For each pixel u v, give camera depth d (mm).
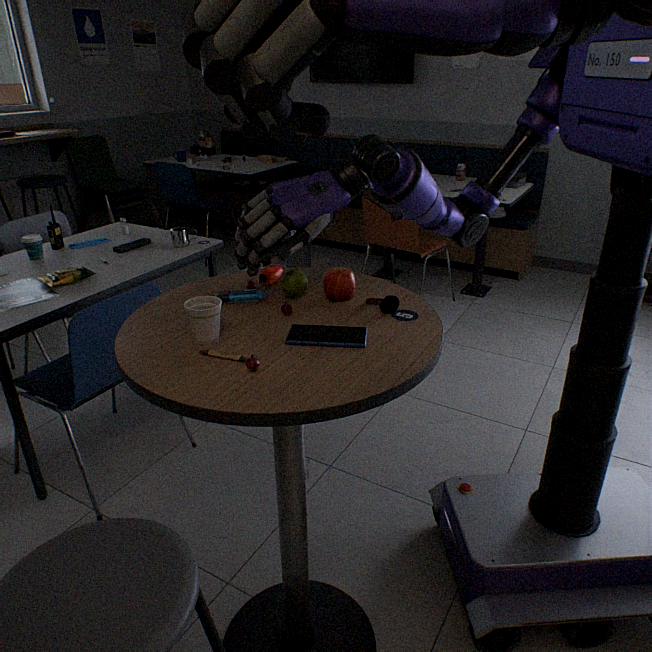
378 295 1258
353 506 2096
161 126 5406
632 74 1086
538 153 4137
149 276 2313
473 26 324
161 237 2750
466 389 2833
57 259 2454
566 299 3883
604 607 1512
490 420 2589
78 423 2589
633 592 1553
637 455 2354
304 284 1229
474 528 1629
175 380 929
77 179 4645
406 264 4566
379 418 2609
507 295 3956
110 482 2225
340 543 1936
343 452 2385
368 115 4749
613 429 1527
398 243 3435
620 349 1375
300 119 371
